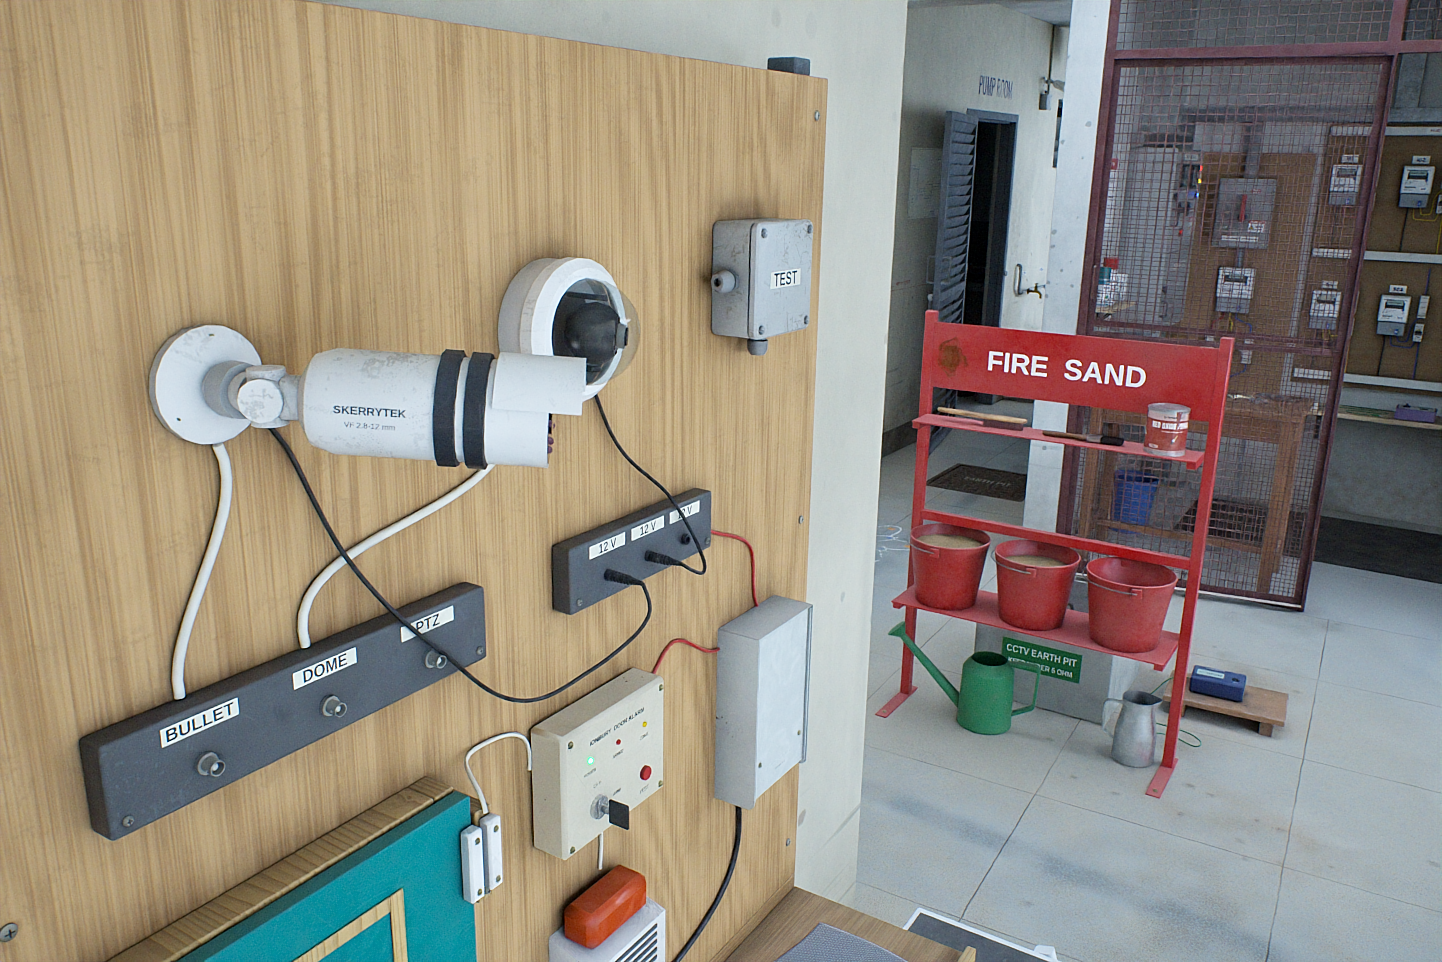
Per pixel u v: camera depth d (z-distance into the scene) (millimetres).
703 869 1283
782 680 1267
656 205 1006
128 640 647
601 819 1017
